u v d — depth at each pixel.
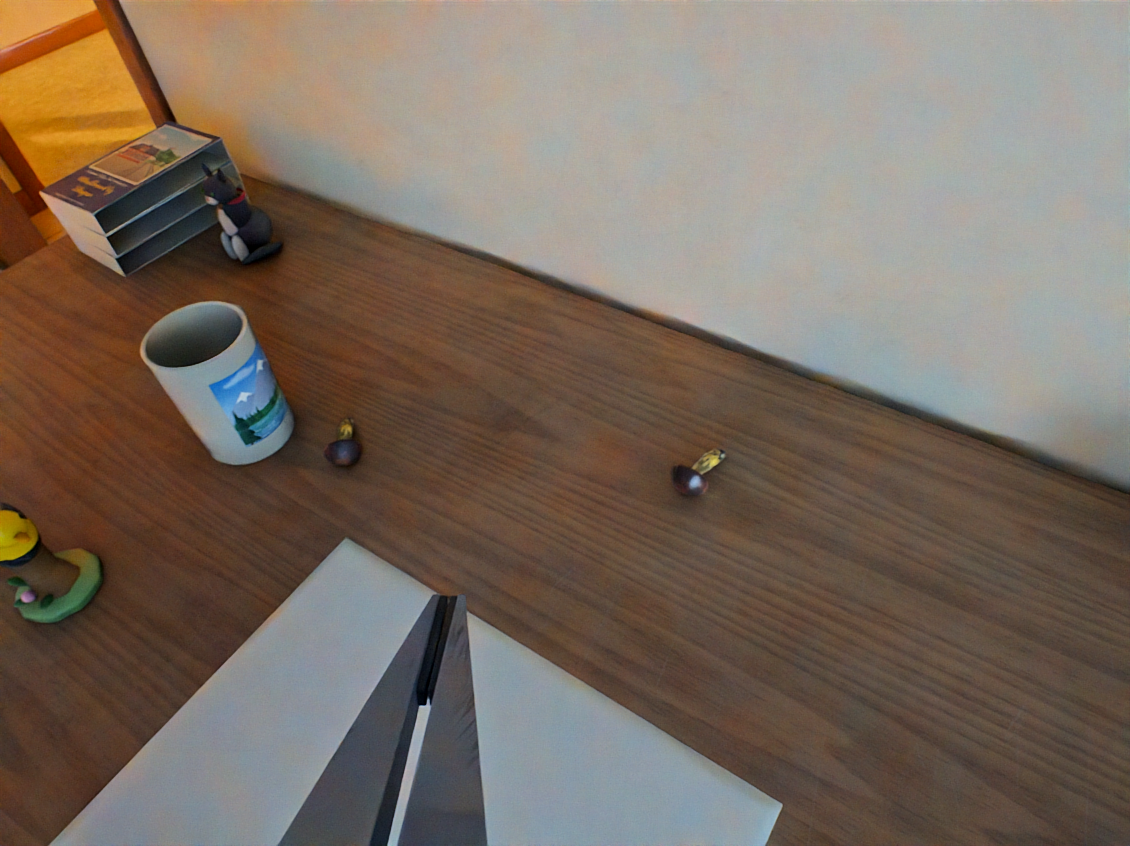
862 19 0.517
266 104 0.973
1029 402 0.641
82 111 2.995
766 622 0.569
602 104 0.683
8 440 0.756
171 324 0.663
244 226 0.900
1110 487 0.652
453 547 0.634
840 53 0.540
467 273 0.884
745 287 0.731
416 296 0.862
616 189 0.740
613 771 0.506
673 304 0.801
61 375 0.816
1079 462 0.653
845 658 0.547
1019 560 0.588
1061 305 0.571
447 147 0.836
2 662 0.593
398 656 0.166
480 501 0.664
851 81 0.548
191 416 0.658
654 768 0.506
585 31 0.643
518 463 0.689
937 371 0.672
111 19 1.021
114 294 0.907
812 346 0.733
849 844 0.468
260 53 0.910
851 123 0.569
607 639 0.569
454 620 0.178
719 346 0.772
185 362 0.689
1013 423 0.664
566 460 0.687
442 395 0.754
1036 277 0.568
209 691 0.565
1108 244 0.525
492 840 0.484
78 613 0.618
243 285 0.900
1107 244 0.525
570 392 0.744
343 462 0.682
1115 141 0.482
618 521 0.639
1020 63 0.483
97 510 0.688
